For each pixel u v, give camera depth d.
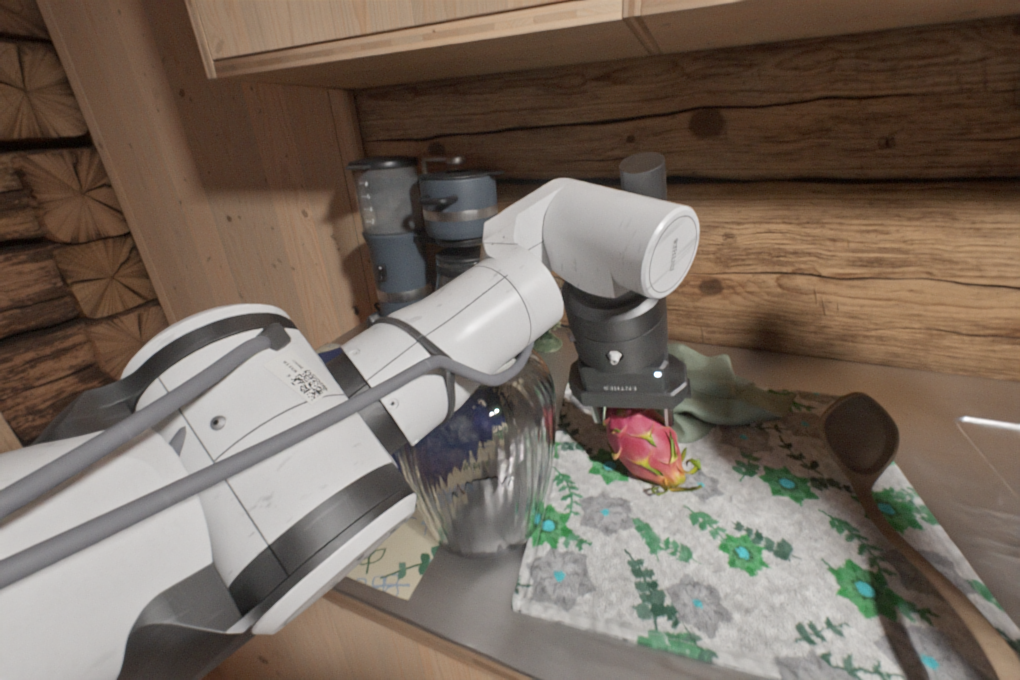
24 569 0.102
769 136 0.643
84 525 0.112
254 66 0.583
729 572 0.395
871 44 0.563
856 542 0.415
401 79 0.759
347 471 0.177
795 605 0.365
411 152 0.885
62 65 1.163
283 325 0.213
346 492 0.171
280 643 0.554
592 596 0.382
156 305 1.458
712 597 0.375
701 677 0.326
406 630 0.383
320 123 0.912
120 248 1.335
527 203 0.325
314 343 1.204
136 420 0.137
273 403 0.179
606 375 0.413
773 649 0.336
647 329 0.346
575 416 0.617
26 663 0.115
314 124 0.919
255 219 1.102
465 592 0.396
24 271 1.164
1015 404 0.593
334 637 0.478
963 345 0.651
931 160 0.584
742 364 0.727
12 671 0.112
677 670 0.331
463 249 0.832
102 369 1.333
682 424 0.561
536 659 0.343
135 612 0.137
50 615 0.119
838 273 0.676
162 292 1.399
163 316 1.454
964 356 0.657
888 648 0.333
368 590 0.402
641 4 0.394
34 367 1.197
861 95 0.589
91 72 1.123
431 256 0.963
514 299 0.258
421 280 0.855
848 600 0.367
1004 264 0.598
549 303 0.271
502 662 0.342
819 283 0.691
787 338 0.746
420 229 0.824
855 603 0.364
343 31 0.515
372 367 0.223
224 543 0.161
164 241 1.288
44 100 1.138
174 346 0.181
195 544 0.153
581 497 0.483
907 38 0.549
